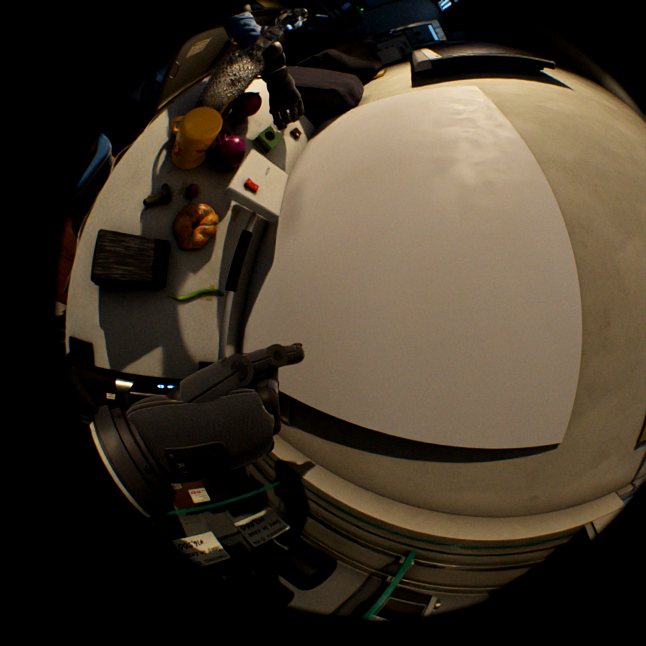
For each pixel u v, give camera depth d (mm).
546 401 114
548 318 133
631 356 62
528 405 122
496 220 173
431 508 130
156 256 132
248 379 94
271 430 90
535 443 104
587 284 118
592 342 104
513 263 158
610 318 94
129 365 88
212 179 219
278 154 347
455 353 165
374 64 467
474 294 169
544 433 103
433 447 161
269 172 268
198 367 220
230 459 57
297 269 274
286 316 262
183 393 53
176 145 99
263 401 91
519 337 143
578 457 67
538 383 123
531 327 139
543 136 153
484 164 191
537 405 117
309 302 248
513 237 162
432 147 231
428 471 153
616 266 93
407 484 157
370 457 189
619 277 89
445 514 115
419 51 361
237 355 94
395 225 222
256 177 235
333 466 208
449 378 161
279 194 285
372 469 183
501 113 193
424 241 202
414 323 187
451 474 140
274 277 296
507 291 156
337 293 233
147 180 91
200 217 205
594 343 102
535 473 91
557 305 130
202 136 118
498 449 127
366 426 180
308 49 853
